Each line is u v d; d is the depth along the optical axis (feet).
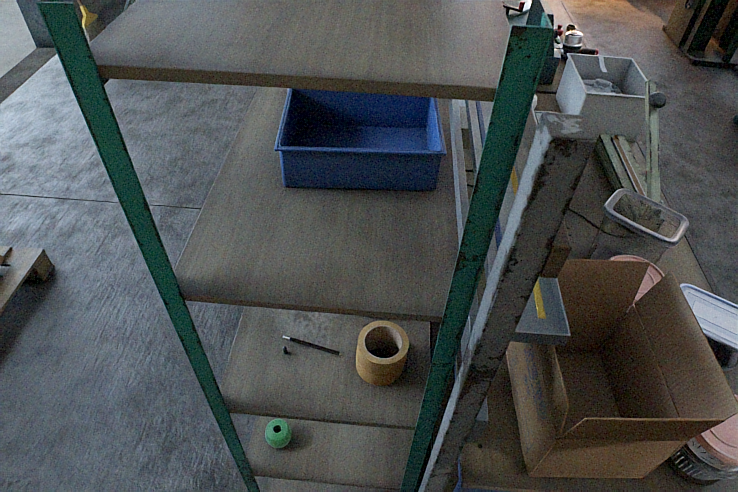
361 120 3.361
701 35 13.811
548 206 1.483
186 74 1.538
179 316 2.498
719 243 8.567
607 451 2.921
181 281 2.442
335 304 2.368
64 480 5.595
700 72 13.145
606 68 6.406
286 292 2.411
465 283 2.124
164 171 9.579
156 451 5.871
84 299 7.404
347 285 2.451
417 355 3.604
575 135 1.319
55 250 8.079
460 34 1.747
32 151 9.951
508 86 1.463
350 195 2.921
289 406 3.307
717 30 14.364
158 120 10.815
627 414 3.463
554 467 3.139
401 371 3.462
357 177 2.892
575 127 1.346
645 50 13.975
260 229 2.707
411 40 1.701
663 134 10.938
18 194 9.025
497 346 2.040
